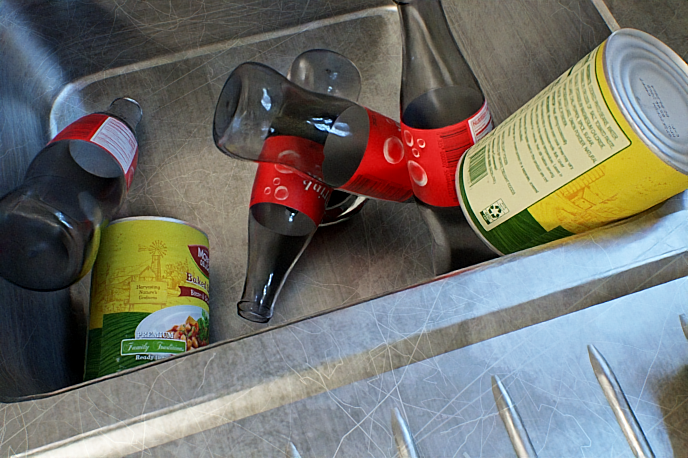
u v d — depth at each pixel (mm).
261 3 529
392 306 273
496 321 273
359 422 259
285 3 537
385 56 549
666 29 340
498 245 331
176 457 252
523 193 304
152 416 253
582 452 254
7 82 457
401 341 267
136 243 392
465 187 334
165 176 497
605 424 259
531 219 309
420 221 482
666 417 260
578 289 278
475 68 501
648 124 264
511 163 306
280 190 431
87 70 532
